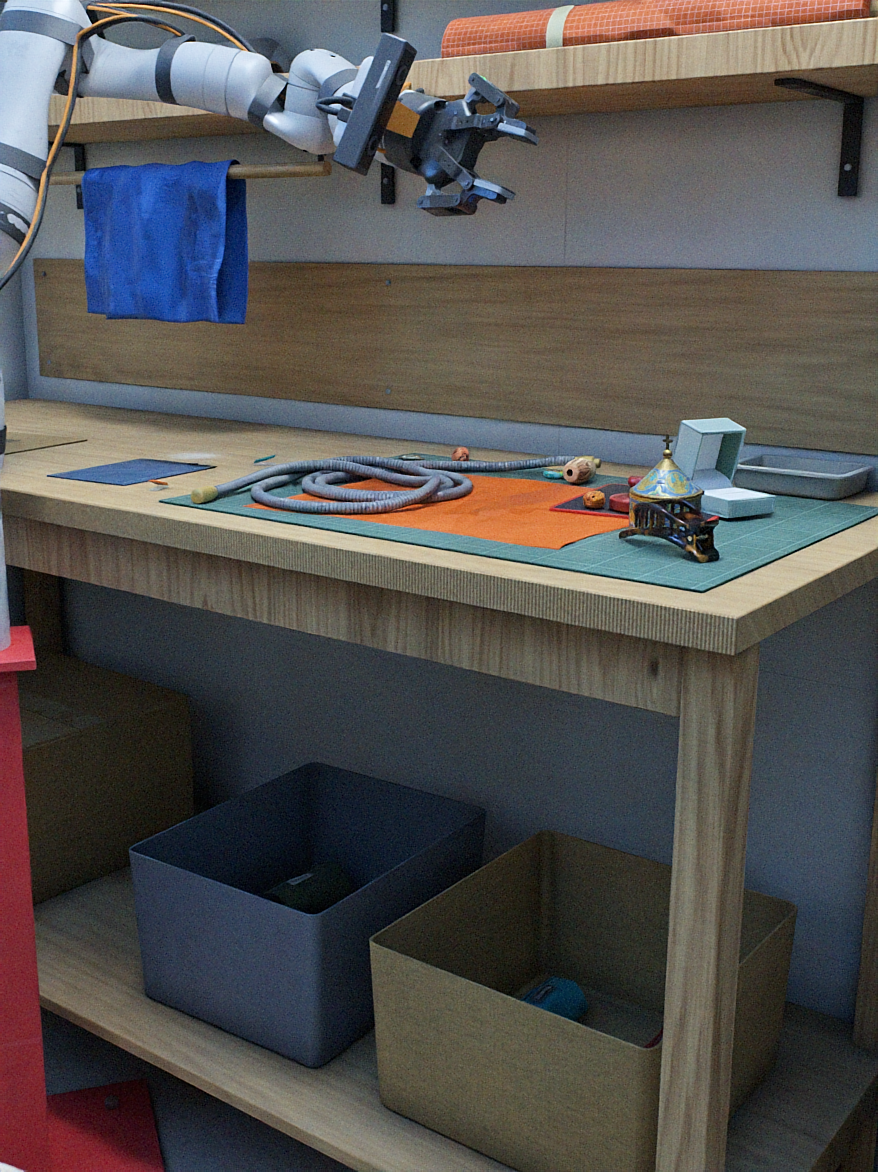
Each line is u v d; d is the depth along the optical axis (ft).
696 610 3.283
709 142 5.085
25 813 4.798
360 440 6.143
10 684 4.676
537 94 4.710
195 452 5.737
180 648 7.432
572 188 5.465
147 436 6.214
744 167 5.022
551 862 5.573
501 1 5.499
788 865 5.453
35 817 6.179
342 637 4.137
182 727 6.795
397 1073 4.707
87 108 5.913
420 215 5.936
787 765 5.373
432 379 6.047
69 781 6.297
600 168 5.374
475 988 4.389
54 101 6.032
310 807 6.299
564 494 4.756
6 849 4.805
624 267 5.392
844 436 4.972
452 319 5.921
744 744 3.457
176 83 4.761
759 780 5.459
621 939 5.423
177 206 5.847
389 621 4.010
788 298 5.002
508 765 6.215
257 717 7.165
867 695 5.119
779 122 4.913
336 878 6.059
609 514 4.347
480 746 6.293
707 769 3.440
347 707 6.758
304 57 4.635
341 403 6.392
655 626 3.352
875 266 4.804
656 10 4.387
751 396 5.160
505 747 6.206
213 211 5.707
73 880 6.408
